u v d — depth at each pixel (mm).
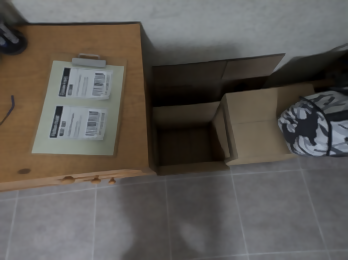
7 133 592
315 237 1271
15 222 1266
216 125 1187
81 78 637
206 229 1265
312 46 972
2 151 578
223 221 1279
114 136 590
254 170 1365
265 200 1317
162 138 1405
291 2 721
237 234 1262
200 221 1276
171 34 788
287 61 1066
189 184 1332
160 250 1232
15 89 627
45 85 629
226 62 996
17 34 673
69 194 1307
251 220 1284
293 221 1290
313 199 1327
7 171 564
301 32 870
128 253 1226
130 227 1261
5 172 564
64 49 667
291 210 1306
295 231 1276
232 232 1264
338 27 874
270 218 1290
